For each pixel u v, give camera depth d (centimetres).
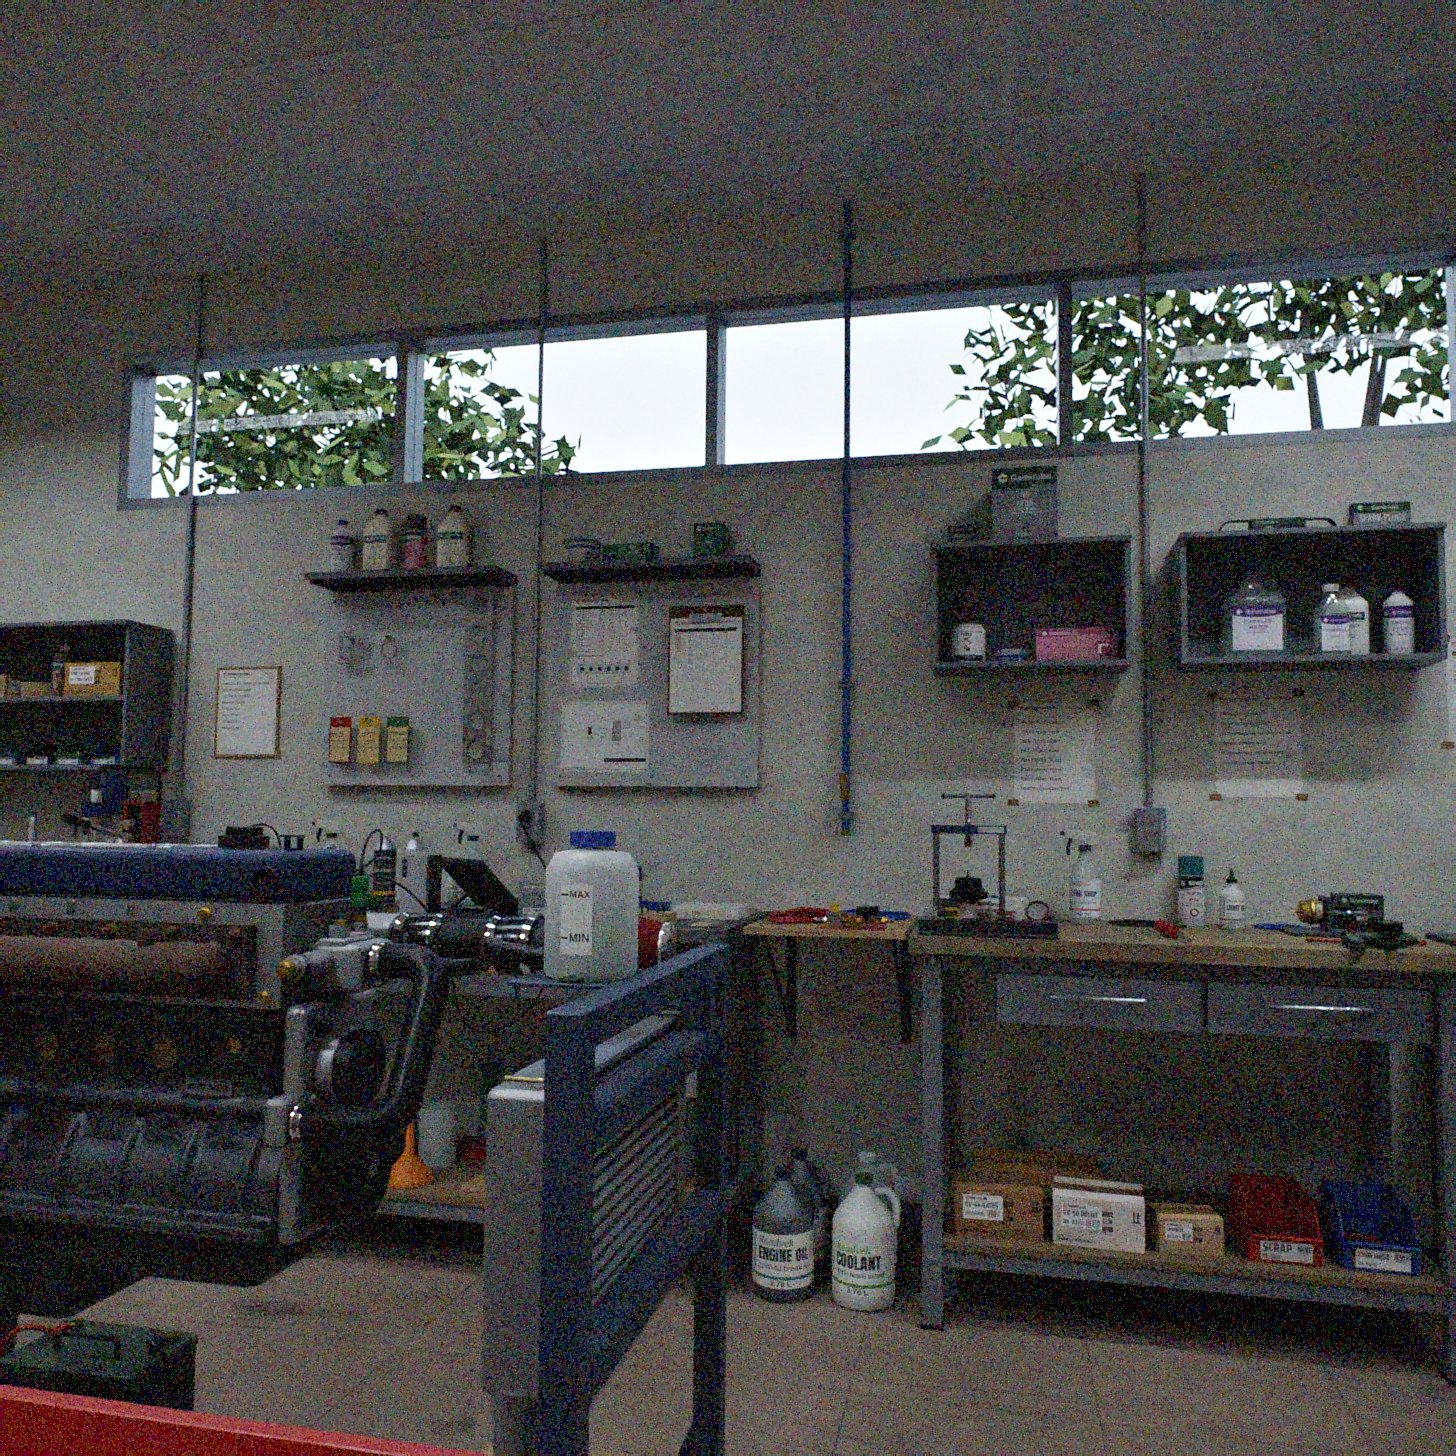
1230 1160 312.3
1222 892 301.8
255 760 386.0
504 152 326.3
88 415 409.8
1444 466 311.7
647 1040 151.4
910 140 318.5
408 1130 311.9
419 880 324.4
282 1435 59.9
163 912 150.1
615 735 354.5
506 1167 120.1
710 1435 167.7
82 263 395.3
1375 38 275.1
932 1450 219.3
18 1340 260.8
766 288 357.3
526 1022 359.0
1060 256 338.1
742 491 354.8
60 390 413.2
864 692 342.4
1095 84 293.4
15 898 155.1
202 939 147.0
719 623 345.8
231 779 387.6
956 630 326.5
